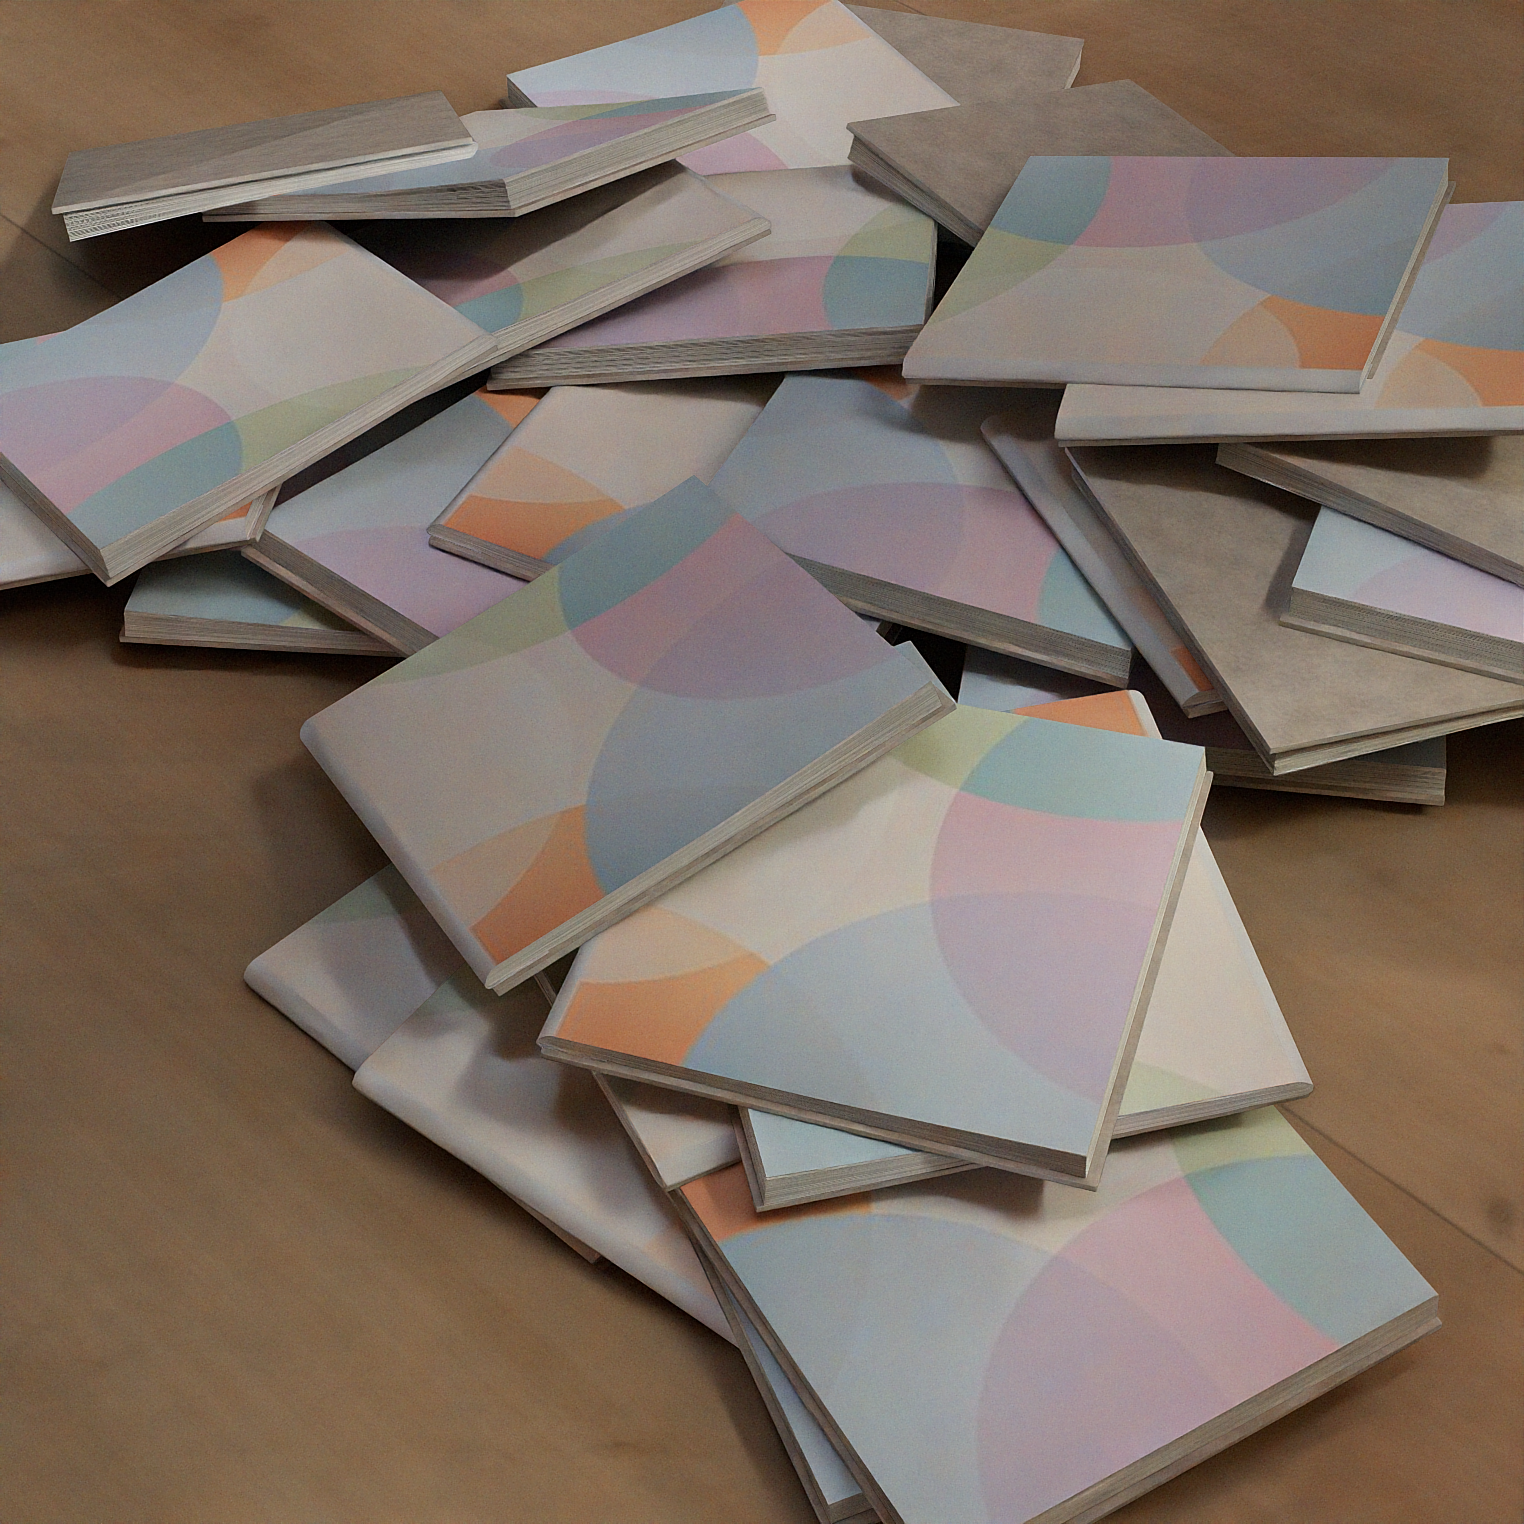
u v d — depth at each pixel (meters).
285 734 0.648
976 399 0.685
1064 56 0.823
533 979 0.573
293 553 0.645
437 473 0.672
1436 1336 0.531
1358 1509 0.506
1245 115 0.815
